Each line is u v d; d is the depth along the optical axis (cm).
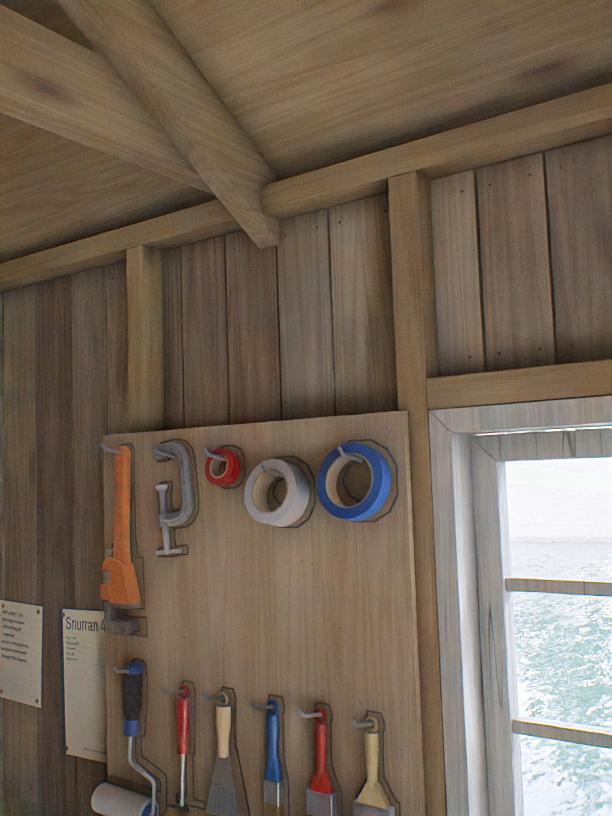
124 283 163.5
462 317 119.9
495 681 115.1
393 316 127.1
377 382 128.2
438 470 116.0
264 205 137.1
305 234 137.7
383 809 114.5
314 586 125.6
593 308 109.1
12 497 181.5
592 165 110.1
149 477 147.8
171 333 155.1
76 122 112.1
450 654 113.5
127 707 143.9
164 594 144.1
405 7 109.1
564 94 113.5
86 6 110.4
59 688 168.6
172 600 142.9
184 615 141.1
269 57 121.7
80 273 171.4
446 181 122.6
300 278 137.8
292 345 138.1
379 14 111.0
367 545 120.5
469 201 120.2
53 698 169.5
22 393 181.2
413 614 115.7
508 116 112.4
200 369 150.2
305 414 135.8
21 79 105.2
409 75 117.7
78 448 168.9
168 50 121.6
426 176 123.3
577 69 109.8
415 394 118.6
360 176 126.1
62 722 167.2
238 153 133.4
